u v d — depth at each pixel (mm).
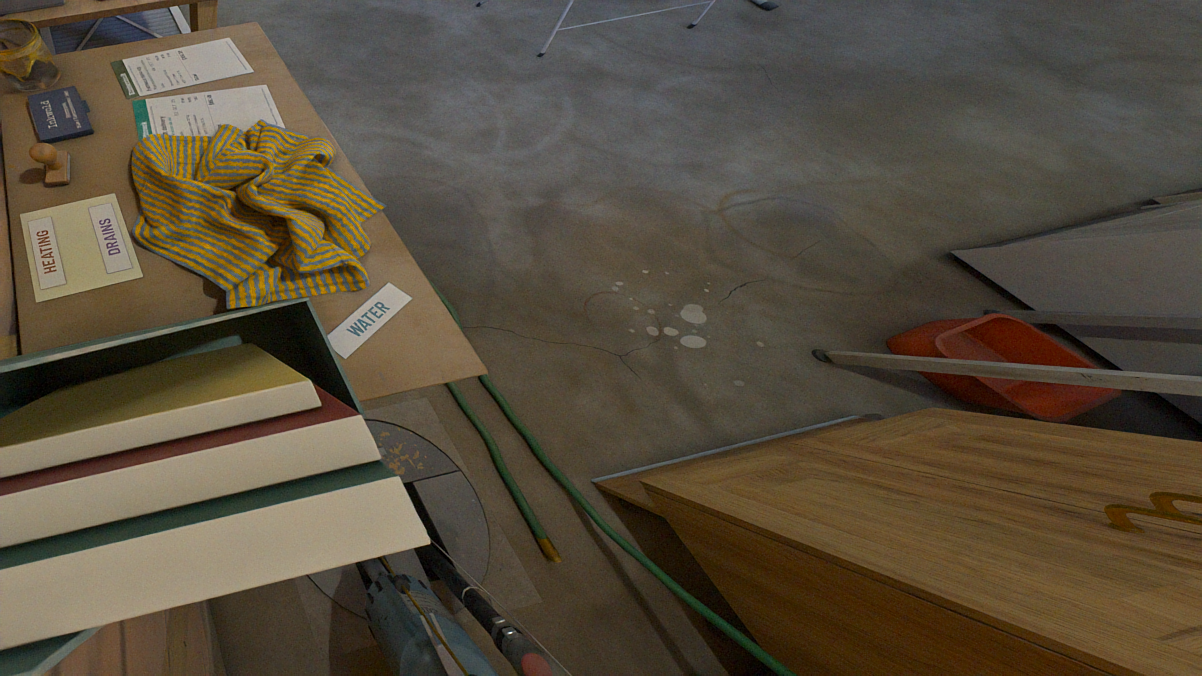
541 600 824
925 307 1076
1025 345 971
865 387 989
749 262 1161
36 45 487
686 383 1012
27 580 116
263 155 395
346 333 368
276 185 423
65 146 500
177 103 527
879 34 1606
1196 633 394
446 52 1673
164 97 534
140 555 118
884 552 544
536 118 1470
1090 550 493
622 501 894
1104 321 918
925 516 588
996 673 453
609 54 1621
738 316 1087
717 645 781
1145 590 439
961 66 1500
